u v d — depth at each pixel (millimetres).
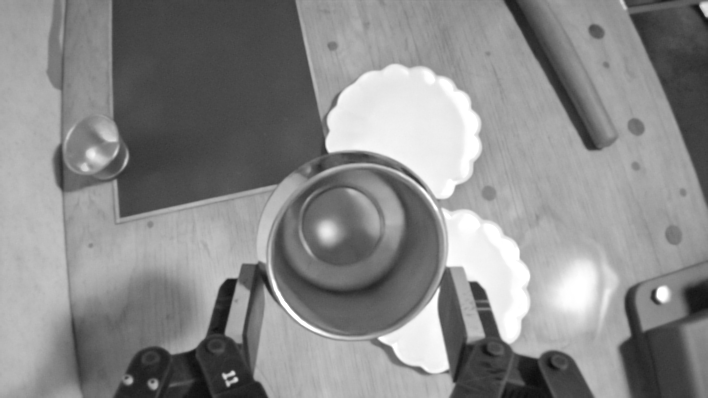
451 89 516
